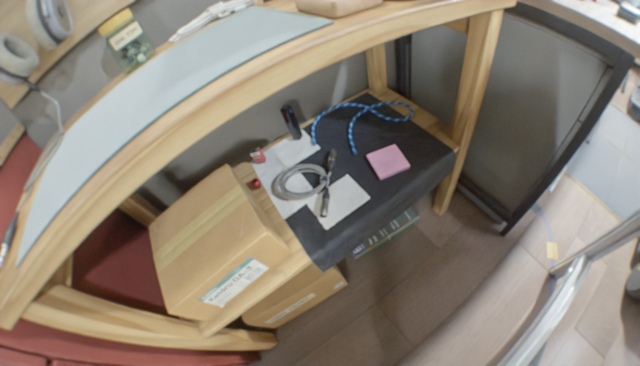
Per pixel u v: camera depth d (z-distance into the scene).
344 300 0.756
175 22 0.316
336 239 0.473
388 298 0.748
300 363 0.649
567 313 0.629
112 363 0.199
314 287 0.629
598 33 0.249
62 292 0.143
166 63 0.219
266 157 0.619
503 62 0.474
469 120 0.504
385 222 0.541
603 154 0.976
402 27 0.213
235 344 0.481
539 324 0.460
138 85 0.200
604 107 0.312
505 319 0.662
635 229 0.370
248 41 0.193
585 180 0.904
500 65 0.485
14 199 0.138
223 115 0.163
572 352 0.555
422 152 0.575
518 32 0.396
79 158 0.138
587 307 0.622
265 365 0.645
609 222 0.776
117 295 0.297
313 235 0.482
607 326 0.566
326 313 0.736
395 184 0.531
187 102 0.148
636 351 0.480
